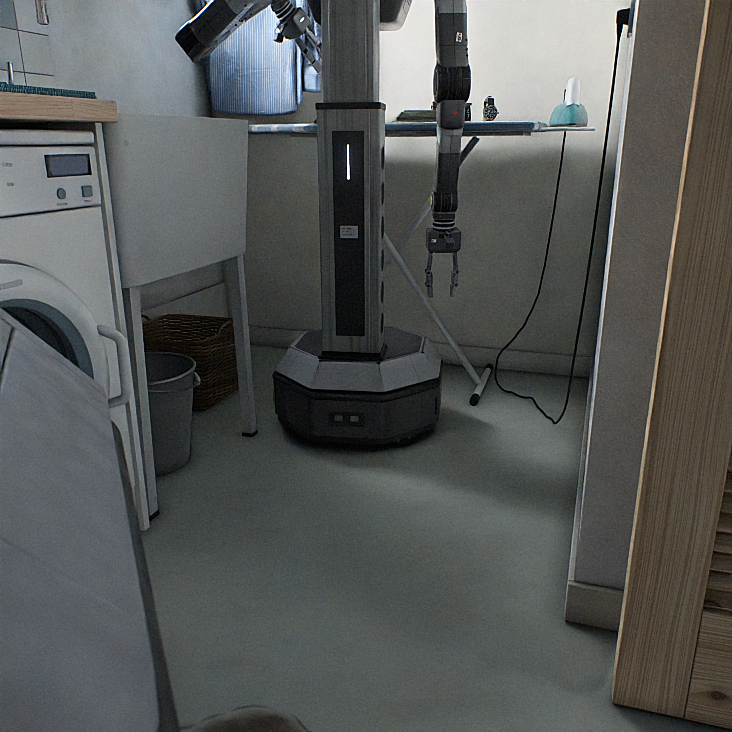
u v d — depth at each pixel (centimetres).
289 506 163.1
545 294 246.7
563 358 250.3
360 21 162.5
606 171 228.0
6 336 42.7
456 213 248.5
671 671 99.9
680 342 85.7
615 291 105.1
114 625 24.4
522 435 201.6
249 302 288.1
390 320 269.5
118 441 49.4
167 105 241.8
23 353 42.5
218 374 225.5
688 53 92.8
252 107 252.7
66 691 21.6
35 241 116.1
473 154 240.4
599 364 109.2
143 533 152.2
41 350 46.3
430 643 118.6
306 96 253.7
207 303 277.1
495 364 259.5
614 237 102.8
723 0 73.9
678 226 81.8
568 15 218.2
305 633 121.1
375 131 168.4
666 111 95.7
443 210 192.9
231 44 246.9
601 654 116.0
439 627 122.5
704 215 80.6
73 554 26.3
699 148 78.7
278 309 284.6
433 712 104.4
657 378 87.9
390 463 184.5
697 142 78.6
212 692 108.4
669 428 89.3
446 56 172.4
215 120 159.9
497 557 142.9
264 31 244.9
